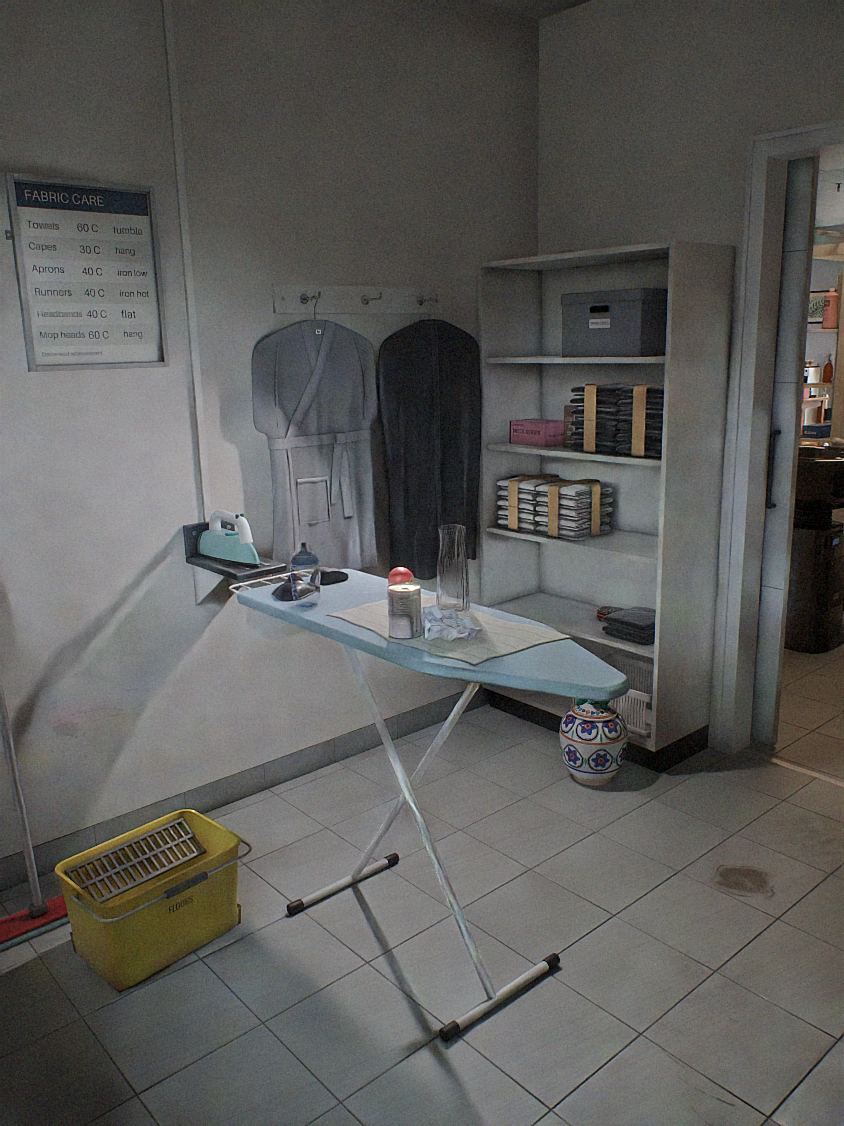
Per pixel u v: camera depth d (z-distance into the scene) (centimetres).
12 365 240.0
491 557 367.7
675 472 296.5
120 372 259.3
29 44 230.4
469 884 258.1
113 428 260.6
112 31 243.1
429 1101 184.5
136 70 248.8
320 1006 211.8
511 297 351.5
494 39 330.8
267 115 276.6
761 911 243.1
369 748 345.0
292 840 283.3
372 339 316.2
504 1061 194.3
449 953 229.1
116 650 272.1
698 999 211.1
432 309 329.6
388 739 224.3
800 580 437.7
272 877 263.8
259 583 301.6
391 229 314.0
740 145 292.8
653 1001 210.8
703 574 318.1
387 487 331.3
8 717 254.1
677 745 325.5
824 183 917.7
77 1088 189.9
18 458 244.7
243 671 303.0
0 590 247.1
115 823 280.1
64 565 257.6
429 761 222.6
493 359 344.6
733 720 330.1
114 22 243.0
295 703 319.5
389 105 305.2
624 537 338.5
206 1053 198.5
